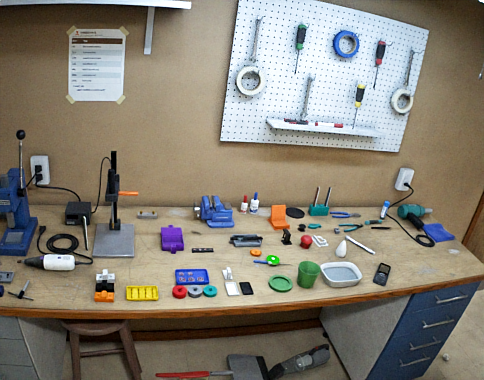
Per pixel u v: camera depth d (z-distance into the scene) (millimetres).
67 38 1248
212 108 1524
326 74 1544
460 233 2304
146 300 1138
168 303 1147
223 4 1336
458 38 1626
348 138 1716
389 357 1661
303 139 1663
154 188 1627
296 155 1720
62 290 1103
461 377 2004
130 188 1599
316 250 1530
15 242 1202
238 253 1440
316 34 1451
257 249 1467
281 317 2217
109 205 1611
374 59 1559
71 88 1340
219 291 1235
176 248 1391
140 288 1180
